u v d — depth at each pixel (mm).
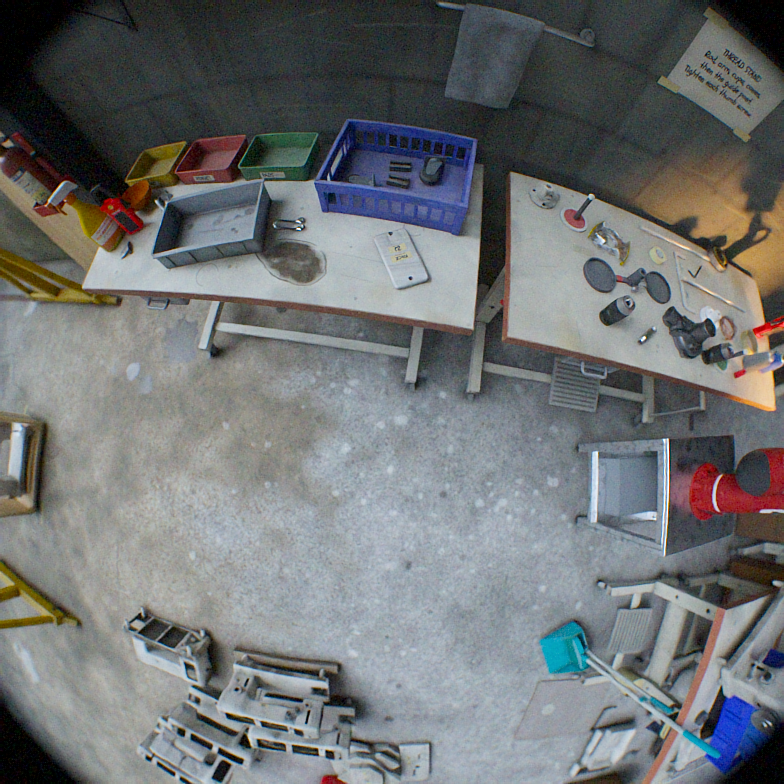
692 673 1105
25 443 1174
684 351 695
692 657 1106
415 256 700
